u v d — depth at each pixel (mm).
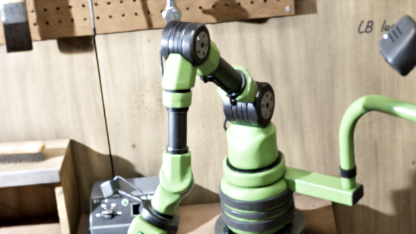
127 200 2076
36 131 2141
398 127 2117
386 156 2142
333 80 2084
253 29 2049
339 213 2192
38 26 2037
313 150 2141
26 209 2208
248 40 2058
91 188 2186
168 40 1664
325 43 2056
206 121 2123
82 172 2172
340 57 2066
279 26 2046
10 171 2029
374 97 1746
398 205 2182
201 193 2183
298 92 2095
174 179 1683
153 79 2093
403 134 2123
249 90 1830
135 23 2030
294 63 2073
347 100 2099
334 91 2092
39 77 2097
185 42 1648
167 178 1687
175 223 1714
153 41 2064
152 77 2091
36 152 2055
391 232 2206
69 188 2091
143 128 2132
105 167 2167
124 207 2072
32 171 1996
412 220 2194
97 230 2064
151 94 2105
